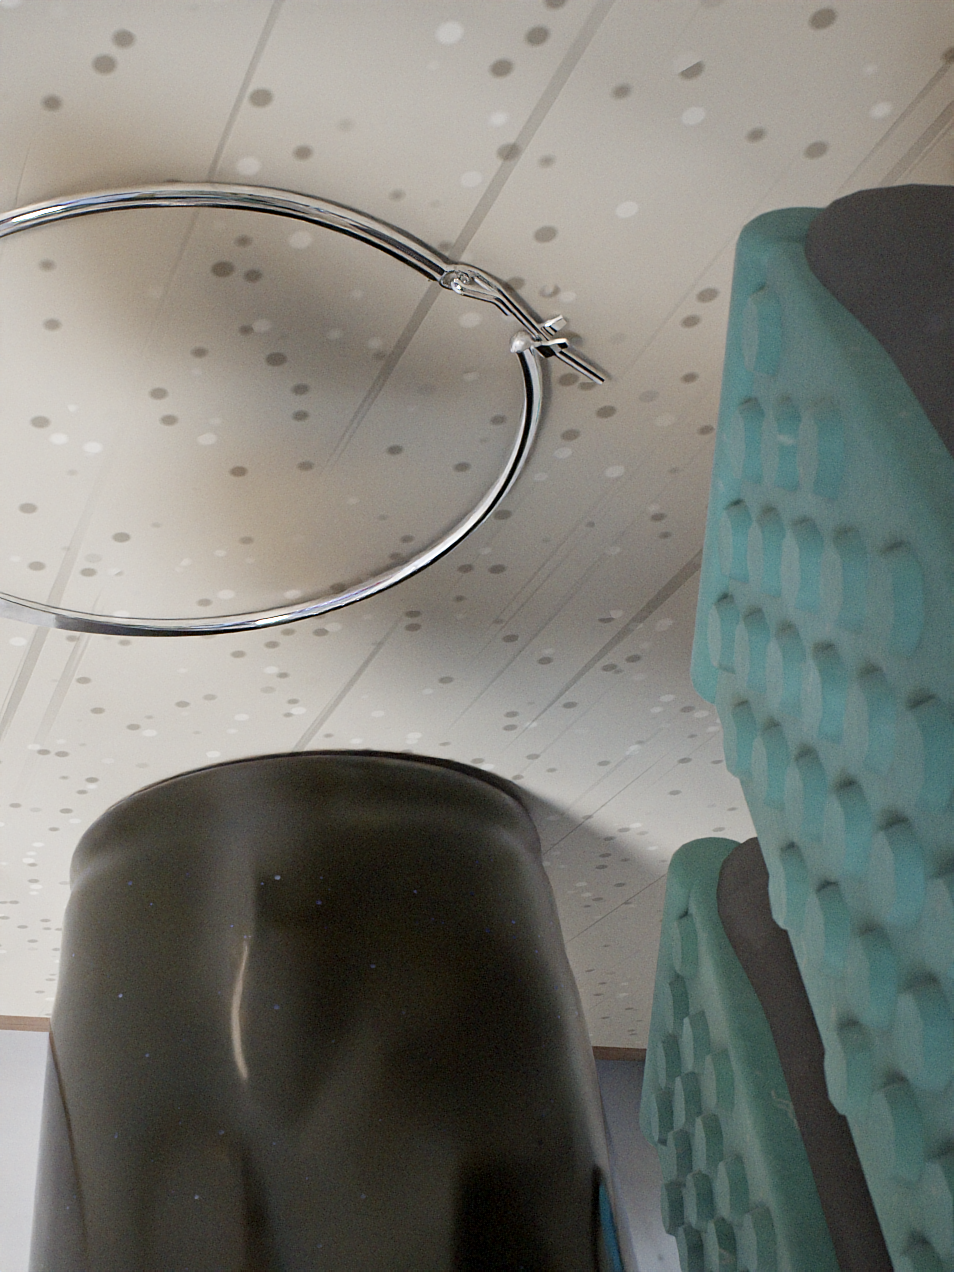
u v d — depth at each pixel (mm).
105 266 121
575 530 155
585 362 133
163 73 105
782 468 55
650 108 109
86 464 144
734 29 103
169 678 180
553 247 121
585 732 195
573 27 102
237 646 174
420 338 130
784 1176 65
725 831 224
